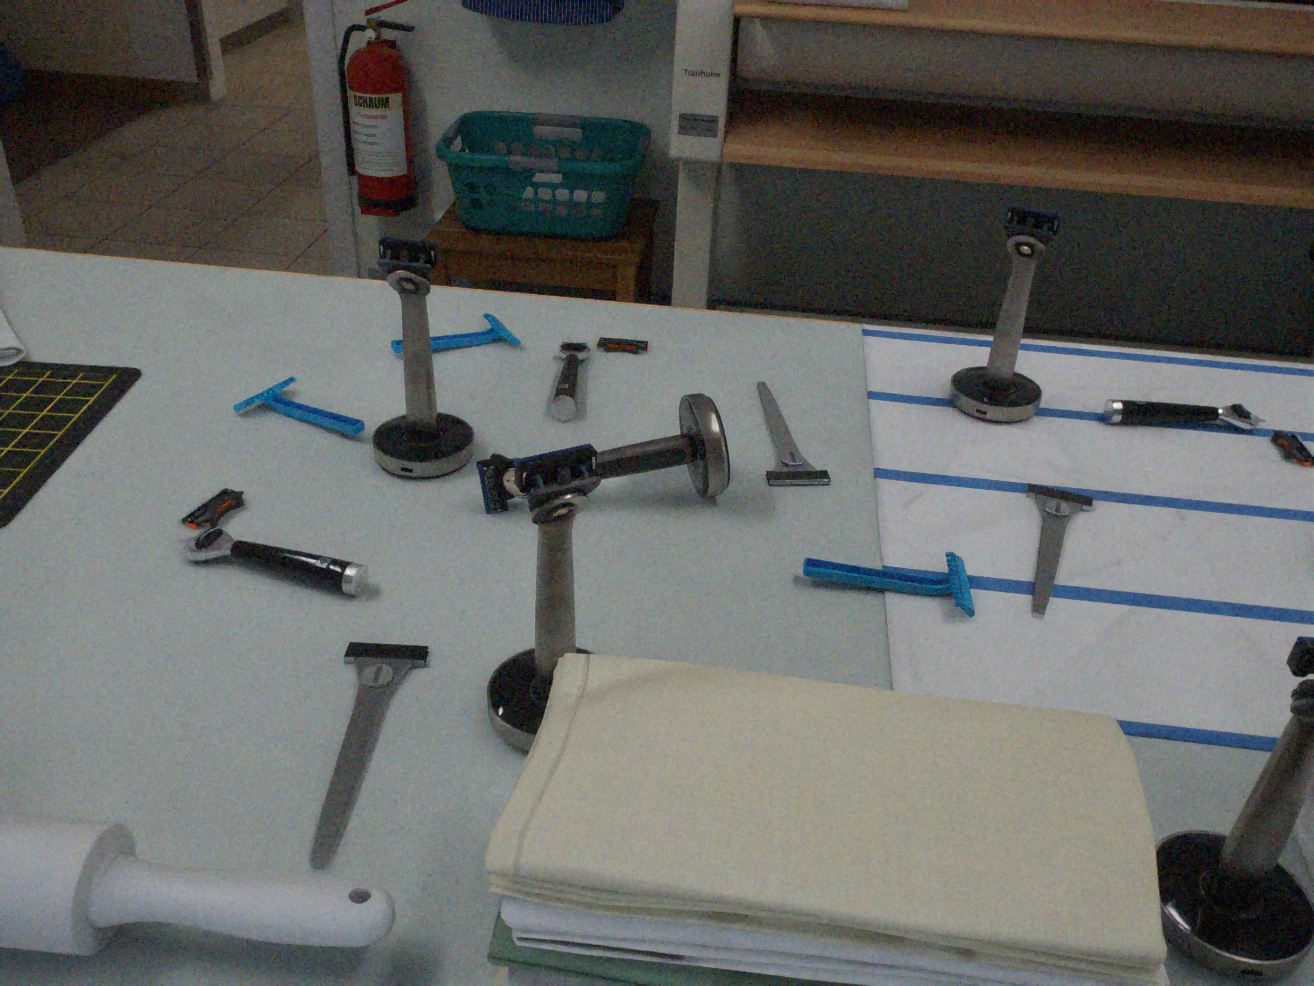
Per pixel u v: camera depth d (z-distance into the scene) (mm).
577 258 2611
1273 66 2181
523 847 400
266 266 3374
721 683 476
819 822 417
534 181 2572
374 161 2853
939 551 750
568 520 544
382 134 2818
